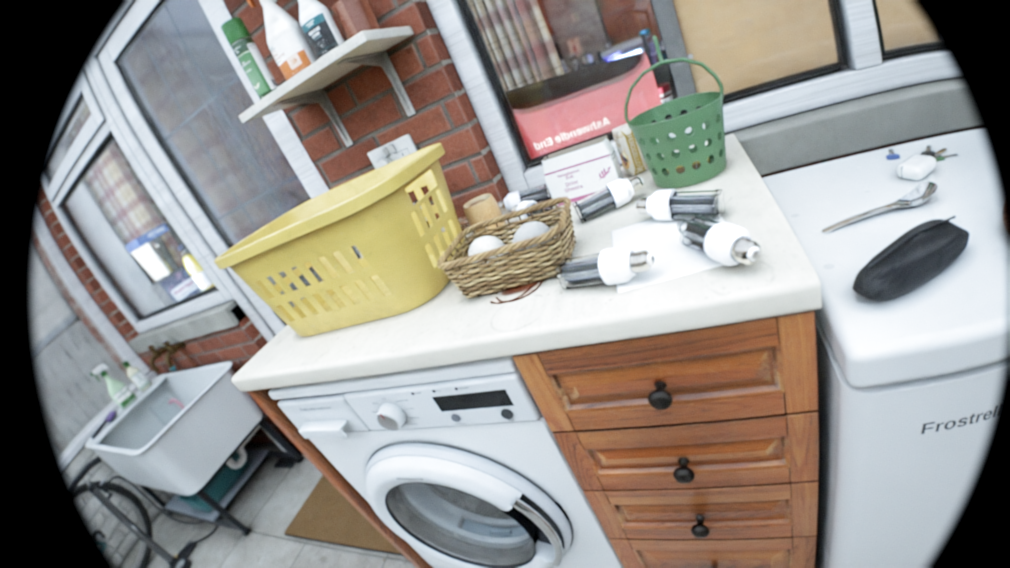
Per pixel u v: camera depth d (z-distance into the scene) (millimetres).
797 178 731
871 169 654
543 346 553
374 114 1076
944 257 399
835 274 490
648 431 604
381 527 1084
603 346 539
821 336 504
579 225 783
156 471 1536
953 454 422
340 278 731
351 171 1191
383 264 697
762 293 434
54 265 1926
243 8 994
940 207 501
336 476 998
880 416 422
